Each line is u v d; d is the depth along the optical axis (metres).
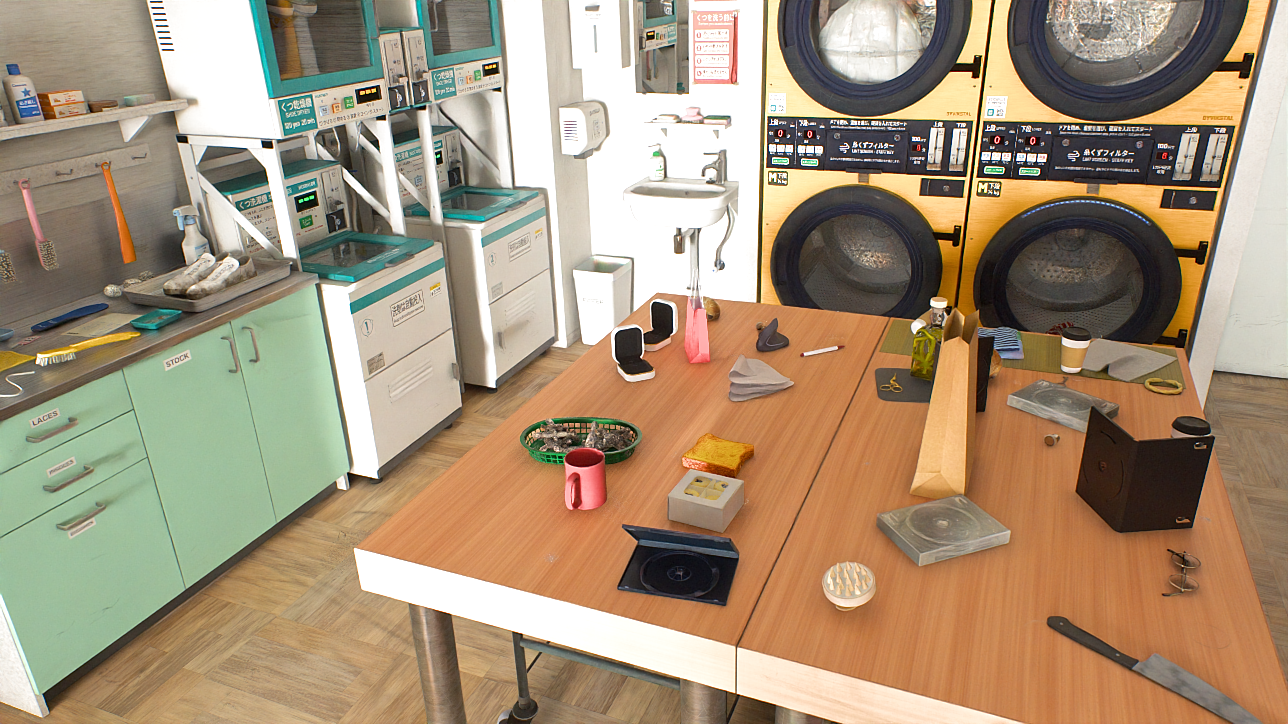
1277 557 2.837
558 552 1.660
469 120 4.292
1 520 2.208
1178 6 3.641
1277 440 3.492
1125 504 1.634
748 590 1.541
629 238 4.590
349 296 3.076
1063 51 3.853
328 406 3.206
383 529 1.750
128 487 2.512
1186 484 1.625
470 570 1.620
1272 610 2.616
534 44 4.011
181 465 2.663
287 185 3.335
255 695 2.439
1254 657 1.365
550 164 4.210
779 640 1.426
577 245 4.541
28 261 2.721
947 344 1.669
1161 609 1.467
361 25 3.273
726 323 2.684
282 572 2.934
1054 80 3.223
